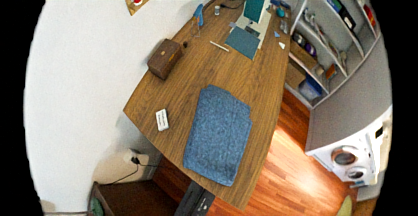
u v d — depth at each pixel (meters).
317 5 0.555
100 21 0.201
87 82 0.238
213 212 0.931
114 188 0.461
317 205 0.823
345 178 0.731
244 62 0.515
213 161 0.358
